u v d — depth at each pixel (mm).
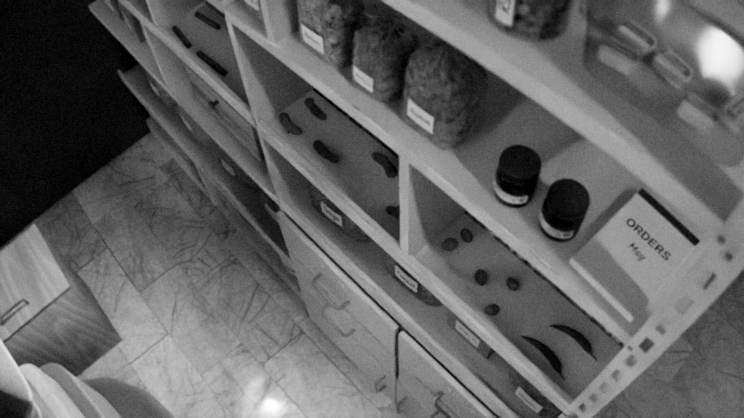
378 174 1079
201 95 1508
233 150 1467
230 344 1950
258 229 1760
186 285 2080
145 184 2338
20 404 915
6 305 1597
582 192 620
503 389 1105
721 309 1871
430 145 739
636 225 642
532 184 650
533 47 501
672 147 434
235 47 997
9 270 1665
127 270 2126
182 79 1623
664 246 624
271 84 1109
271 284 2065
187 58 1260
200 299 2047
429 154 732
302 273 1566
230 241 2169
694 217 418
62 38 1895
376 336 1367
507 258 971
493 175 709
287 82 1137
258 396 1846
